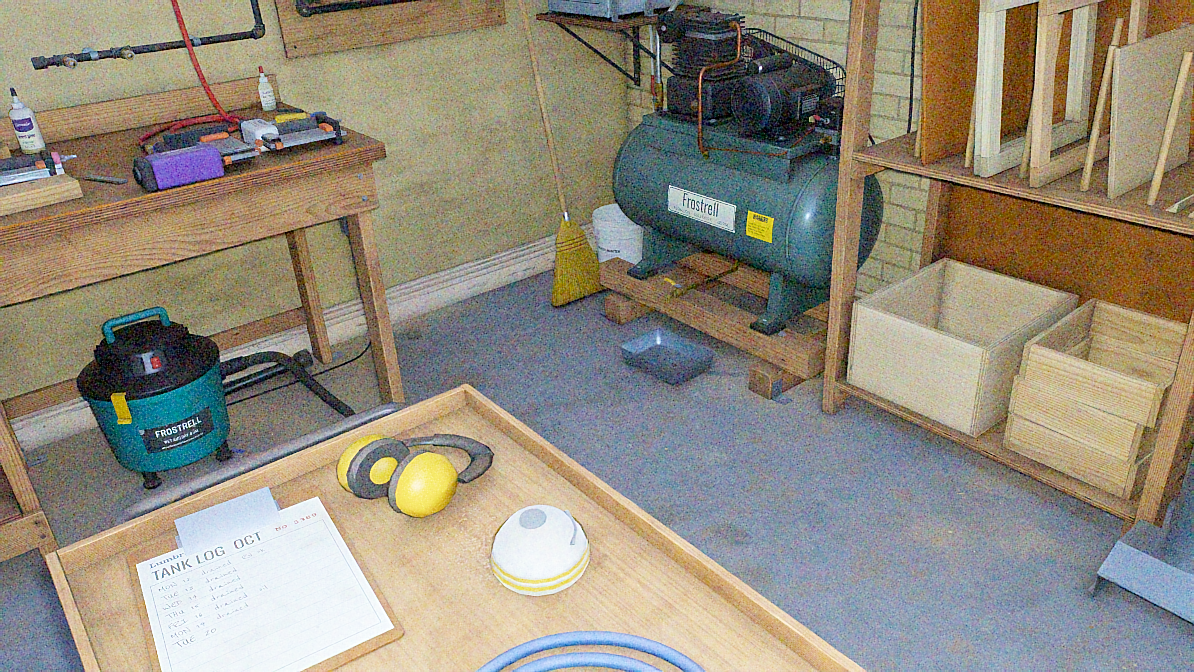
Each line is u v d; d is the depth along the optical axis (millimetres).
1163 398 1924
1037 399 2145
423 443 1210
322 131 2283
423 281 3395
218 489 1123
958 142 2202
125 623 966
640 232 3592
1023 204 2483
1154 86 1882
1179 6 2047
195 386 2427
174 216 2069
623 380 2892
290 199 2225
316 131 2286
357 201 2338
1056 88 2314
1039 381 2118
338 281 3188
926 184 2745
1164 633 1857
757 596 907
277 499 1140
